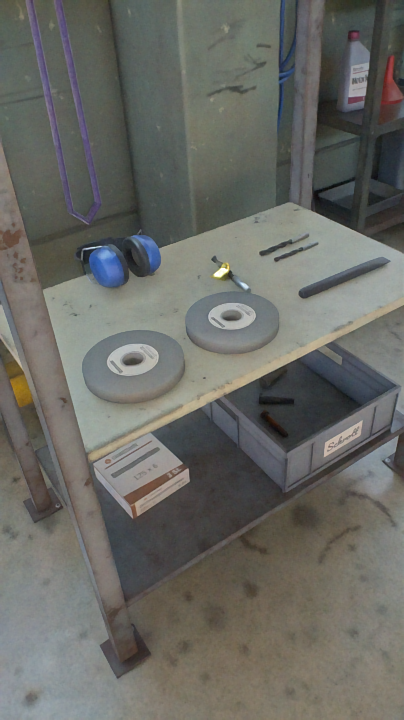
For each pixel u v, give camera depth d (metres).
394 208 2.202
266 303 0.943
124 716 0.972
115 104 1.674
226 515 1.080
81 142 1.673
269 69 1.497
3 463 1.430
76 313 0.987
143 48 1.470
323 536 1.217
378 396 1.134
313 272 1.050
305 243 1.138
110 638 1.015
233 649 1.046
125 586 0.979
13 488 1.366
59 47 1.516
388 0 1.628
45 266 1.803
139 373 0.820
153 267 1.036
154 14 1.372
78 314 0.985
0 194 0.504
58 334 0.942
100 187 1.776
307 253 1.106
